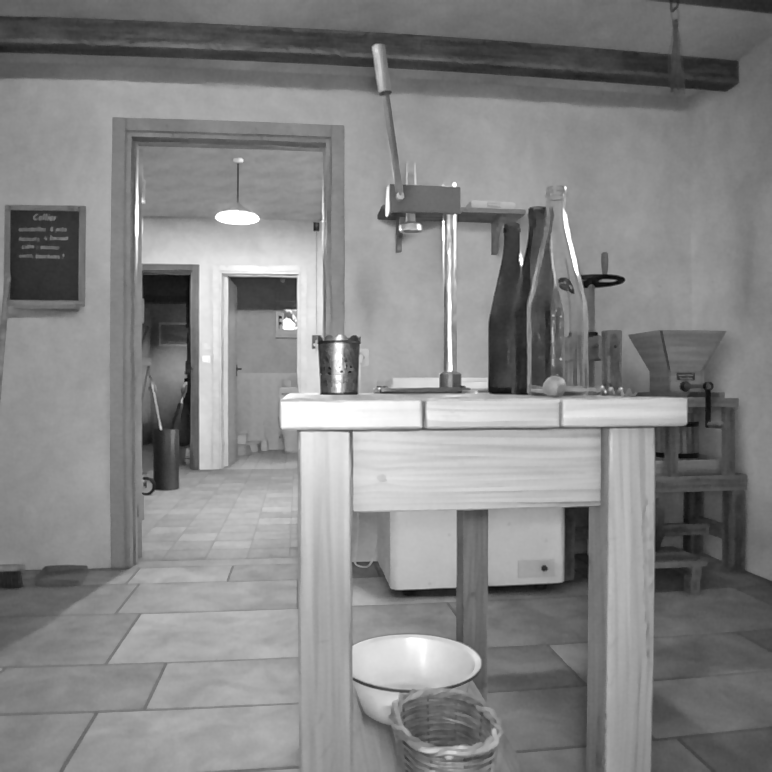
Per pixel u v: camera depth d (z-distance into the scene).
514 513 2.619
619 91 3.303
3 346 2.858
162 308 9.844
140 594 2.627
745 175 2.928
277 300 8.861
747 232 2.921
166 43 2.648
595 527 0.820
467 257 3.213
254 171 5.251
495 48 2.811
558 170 3.270
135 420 3.079
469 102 3.217
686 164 3.354
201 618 2.359
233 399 7.333
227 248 6.715
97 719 1.619
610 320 3.300
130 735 1.545
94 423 3.001
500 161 3.235
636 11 2.578
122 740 1.522
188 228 6.669
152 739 1.529
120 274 3.004
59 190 2.986
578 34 2.761
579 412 0.742
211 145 3.123
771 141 2.756
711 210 3.182
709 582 2.760
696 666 1.923
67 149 2.990
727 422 2.874
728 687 1.781
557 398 0.761
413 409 0.715
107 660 1.982
